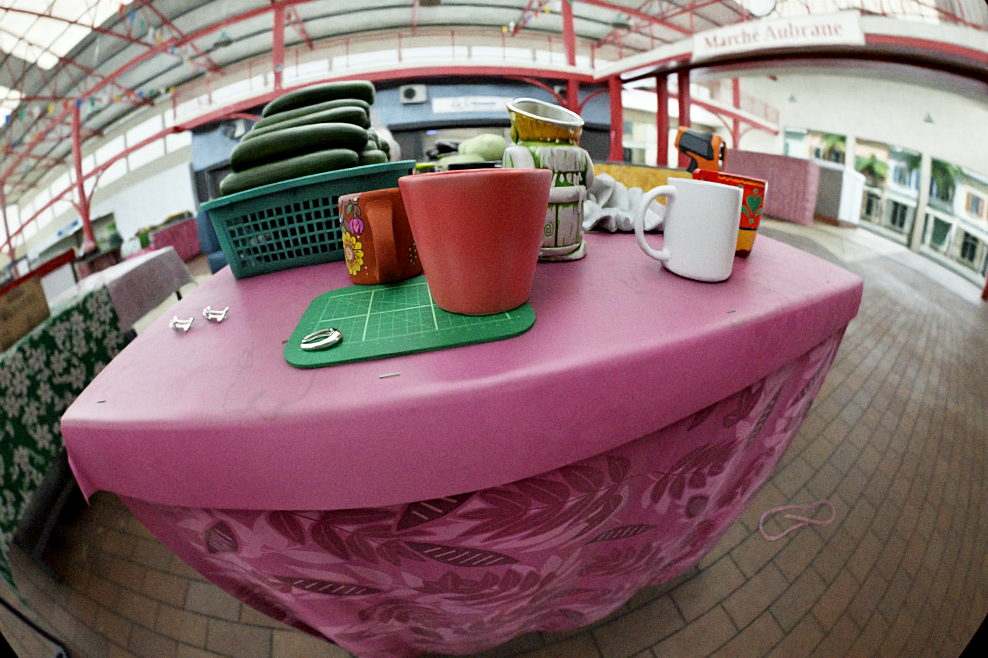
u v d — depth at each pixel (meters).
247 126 7.994
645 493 0.299
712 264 0.267
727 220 0.247
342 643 0.321
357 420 0.155
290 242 0.365
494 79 9.487
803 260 0.357
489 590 0.304
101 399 0.129
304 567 0.215
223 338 0.219
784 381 0.302
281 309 0.267
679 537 0.401
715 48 4.439
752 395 0.271
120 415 0.122
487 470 0.182
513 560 0.276
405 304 0.255
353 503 0.170
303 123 0.362
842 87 6.775
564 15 8.080
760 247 0.412
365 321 0.231
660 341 0.195
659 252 0.302
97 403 0.124
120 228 7.162
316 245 0.377
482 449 0.175
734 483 0.405
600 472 0.239
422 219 0.200
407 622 0.341
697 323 0.211
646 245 0.297
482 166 0.450
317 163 0.334
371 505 0.173
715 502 0.422
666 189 0.273
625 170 5.363
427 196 0.187
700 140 0.463
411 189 0.193
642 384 0.192
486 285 0.214
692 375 0.204
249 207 0.326
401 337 0.208
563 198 0.306
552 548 0.284
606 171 5.333
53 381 0.507
